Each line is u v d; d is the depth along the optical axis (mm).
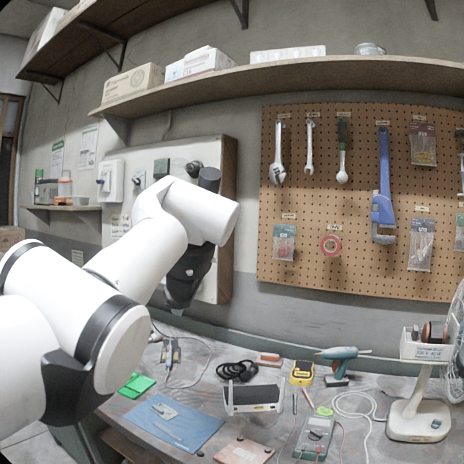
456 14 562
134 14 1072
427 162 683
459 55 608
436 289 726
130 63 1305
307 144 847
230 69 789
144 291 267
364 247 837
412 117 724
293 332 990
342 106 829
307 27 866
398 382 739
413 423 489
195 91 954
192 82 867
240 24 991
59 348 149
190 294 518
